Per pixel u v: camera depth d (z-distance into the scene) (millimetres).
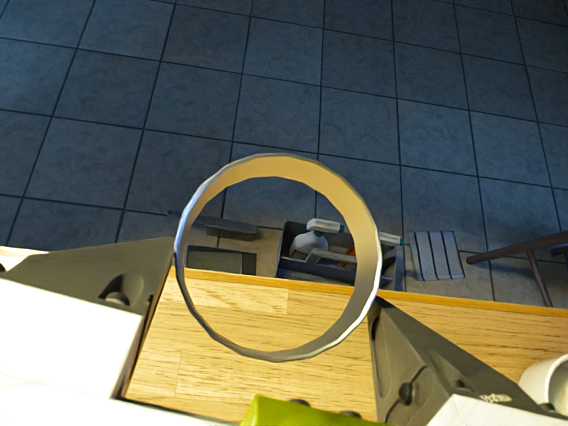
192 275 441
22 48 1611
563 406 435
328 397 413
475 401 104
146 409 75
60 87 1566
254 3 1879
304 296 450
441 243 1534
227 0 1863
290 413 72
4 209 1356
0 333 79
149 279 116
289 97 1699
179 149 1535
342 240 1426
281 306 442
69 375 77
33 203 1377
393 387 132
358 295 165
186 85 1651
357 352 434
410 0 2040
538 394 406
